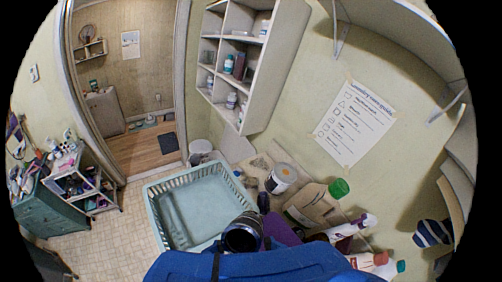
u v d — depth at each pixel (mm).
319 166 484
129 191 1128
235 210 449
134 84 1539
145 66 1464
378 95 235
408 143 185
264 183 557
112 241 705
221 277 81
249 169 608
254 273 84
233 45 551
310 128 478
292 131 557
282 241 289
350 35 224
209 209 430
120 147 1483
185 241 331
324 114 411
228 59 569
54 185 288
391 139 232
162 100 2056
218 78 658
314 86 407
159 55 1478
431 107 96
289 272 80
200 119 1245
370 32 168
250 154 819
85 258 423
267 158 689
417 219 143
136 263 673
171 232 337
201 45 704
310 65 386
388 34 117
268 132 686
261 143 759
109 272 483
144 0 717
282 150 615
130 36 998
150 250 811
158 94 1916
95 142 681
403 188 206
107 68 1078
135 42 1109
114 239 728
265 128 682
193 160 1040
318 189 348
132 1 627
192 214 401
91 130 634
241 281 77
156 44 1325
